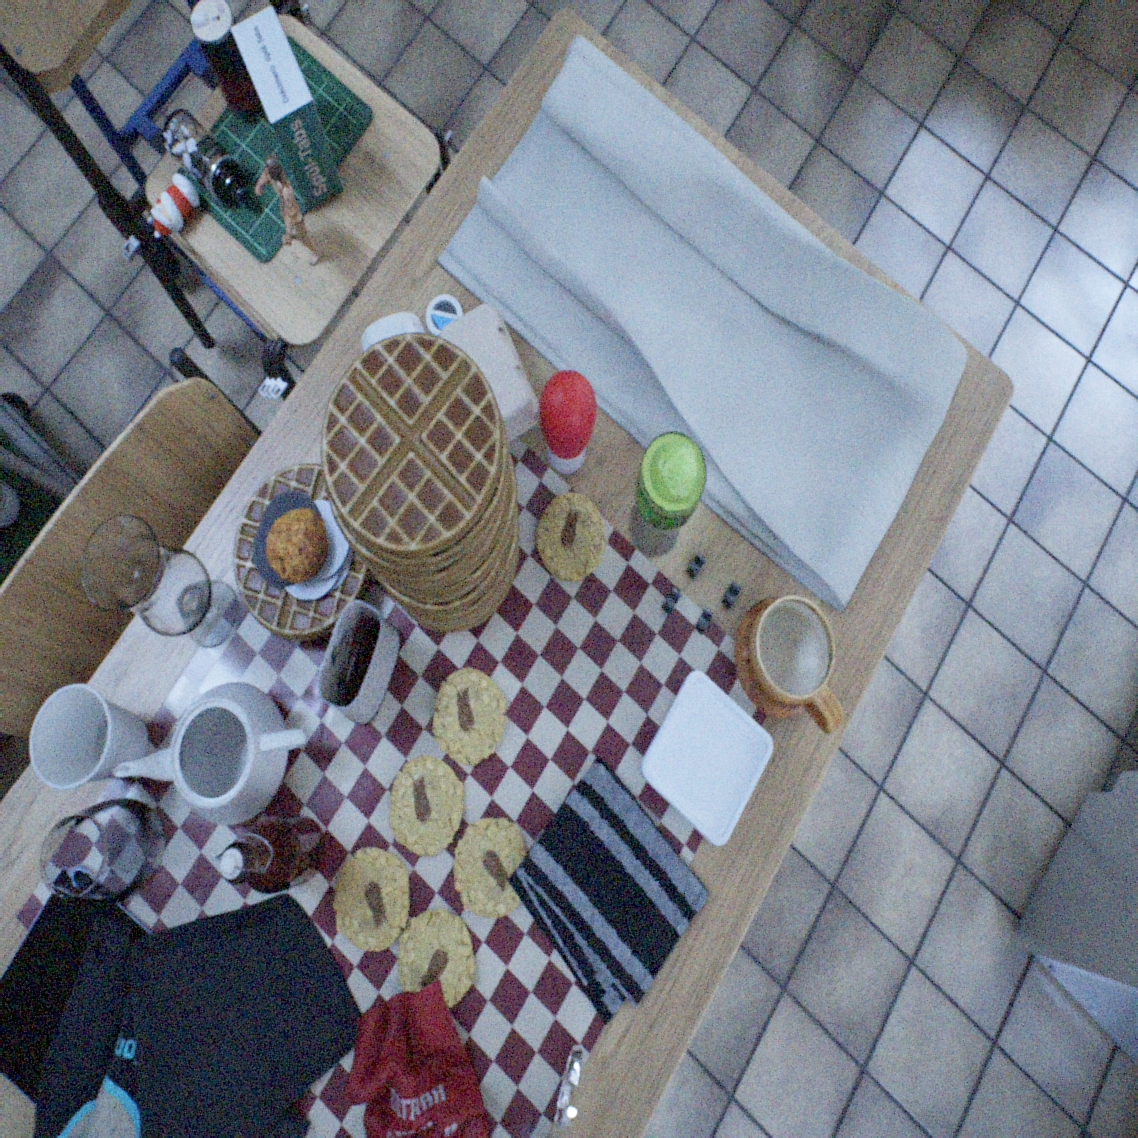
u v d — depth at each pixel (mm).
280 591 893
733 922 867
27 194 1860
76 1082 801
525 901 852
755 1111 1502
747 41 1972
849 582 924
